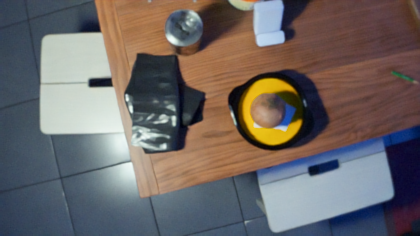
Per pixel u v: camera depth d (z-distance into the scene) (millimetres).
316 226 1726
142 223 1721
